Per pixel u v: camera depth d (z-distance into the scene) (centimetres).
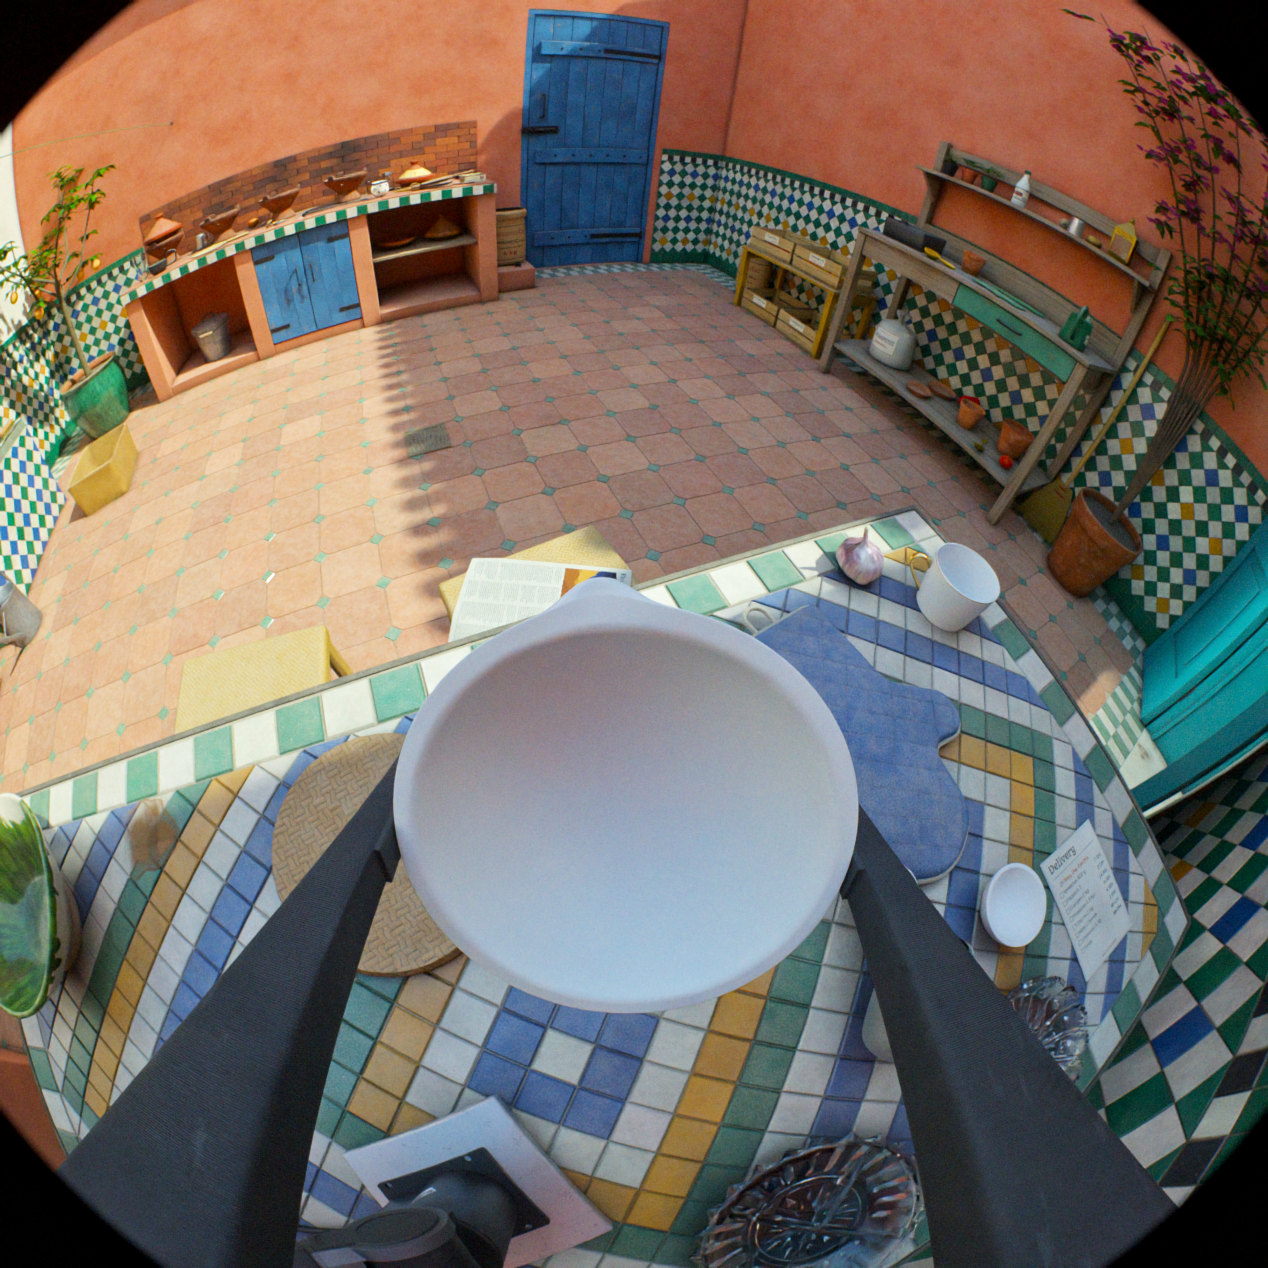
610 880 9.8
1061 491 176.7
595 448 189.0
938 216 182.2
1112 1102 18.6
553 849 9.8
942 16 91.8
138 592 131.9
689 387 224.6
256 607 133.9
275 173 181.0
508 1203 17.6
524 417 198.8
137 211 138.6
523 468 178.7
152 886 28.1
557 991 8.0
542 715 9.2
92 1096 11.9
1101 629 162.3
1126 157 75.3
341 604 137.7
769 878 8.7
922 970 5.4
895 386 214.6
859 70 158.7
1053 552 176.7
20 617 103.6
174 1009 22.3
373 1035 26.1
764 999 30.7
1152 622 155.9
